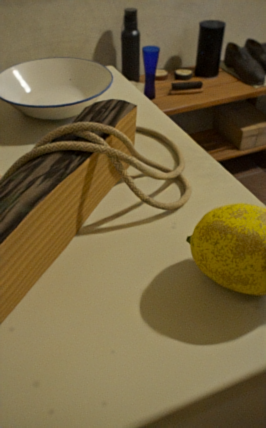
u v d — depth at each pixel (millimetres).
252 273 315
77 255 394
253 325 332
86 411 282
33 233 338
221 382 297
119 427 274
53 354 315
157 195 462
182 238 409
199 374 301
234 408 336
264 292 328
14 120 601
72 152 392
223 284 339
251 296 354
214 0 1683
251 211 328
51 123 592
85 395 291
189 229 419
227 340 322
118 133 416
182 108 1509
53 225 364
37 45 1518
